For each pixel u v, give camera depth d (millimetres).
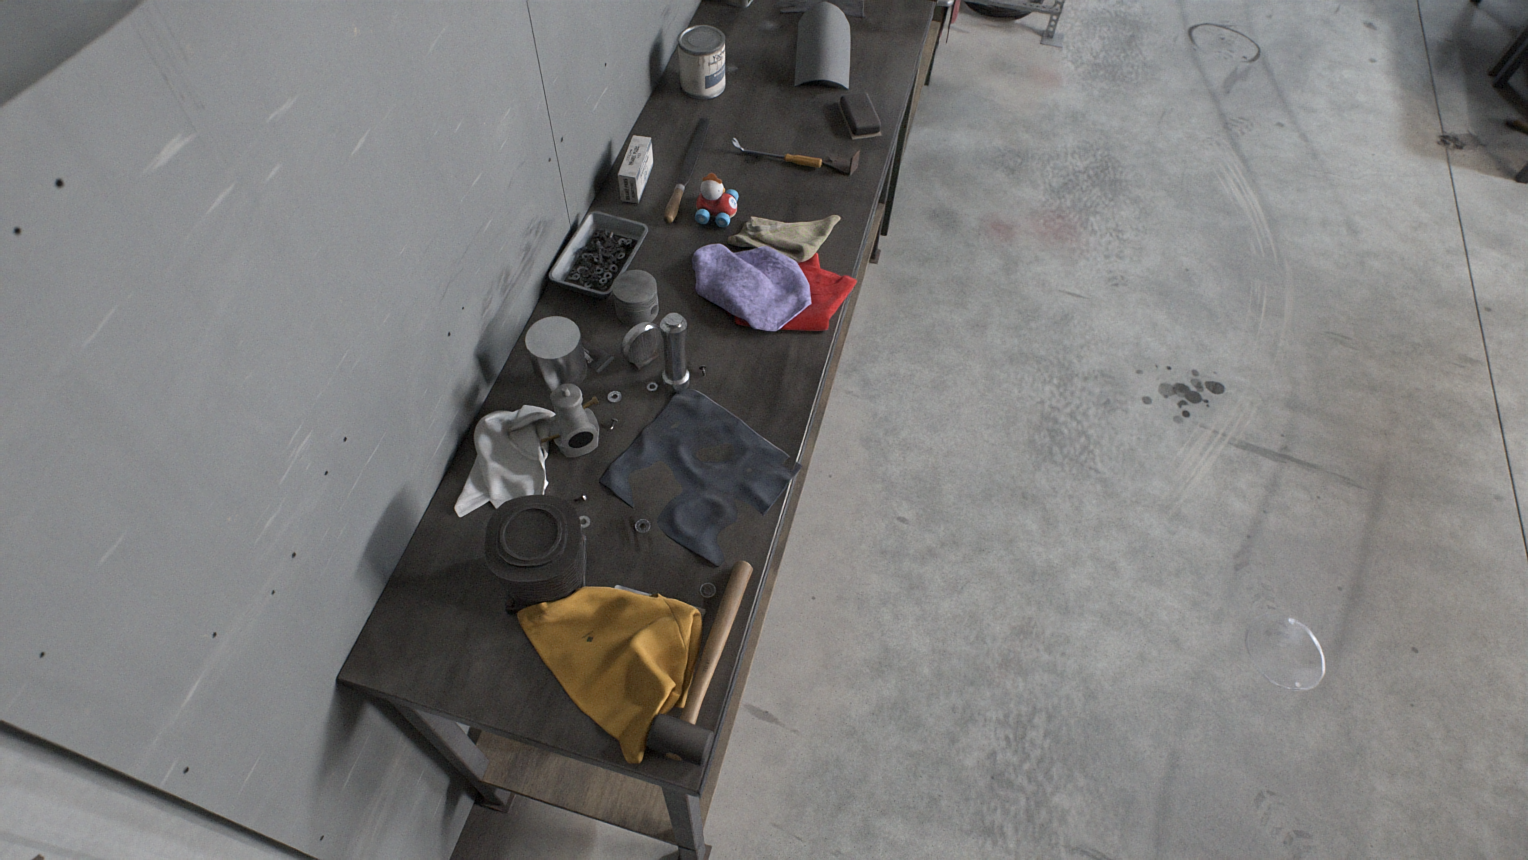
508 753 2012
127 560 960
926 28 2364
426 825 1938
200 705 1130
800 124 2151
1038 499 2654
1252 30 3901
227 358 1032
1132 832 2162
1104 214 3292
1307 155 3465
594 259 1897
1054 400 2845
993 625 2445
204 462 1036
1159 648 2408
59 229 796
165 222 903
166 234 908
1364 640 2419
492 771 1991
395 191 1274
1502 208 3305
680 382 1705
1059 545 2573
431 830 1973
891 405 2835
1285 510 2632
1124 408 2828
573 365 1635
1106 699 2335
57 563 877
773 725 2302
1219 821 2175
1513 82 3698
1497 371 2904
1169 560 2547
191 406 996
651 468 1638
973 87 3689
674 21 2256
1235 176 3402
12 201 750
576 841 2155
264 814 1327
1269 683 2356
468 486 1608
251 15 947
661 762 1360
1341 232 3242
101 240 839
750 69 2266
